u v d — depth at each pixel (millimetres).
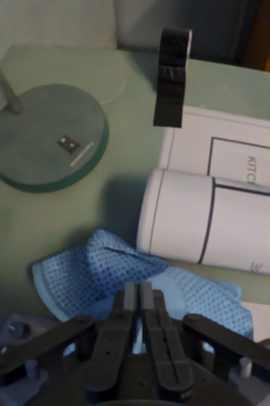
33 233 358
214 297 277
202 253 293
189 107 419
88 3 877
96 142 375
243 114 414
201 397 105
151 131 406
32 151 369
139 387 111
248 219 282
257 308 318
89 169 375
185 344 154
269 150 393
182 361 115
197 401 103
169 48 391
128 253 309
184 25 1171
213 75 441
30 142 373
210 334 143
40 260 346
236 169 383
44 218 364
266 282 331
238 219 283
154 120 412
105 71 448
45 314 323
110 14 1113
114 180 381
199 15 1114
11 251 350
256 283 331
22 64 460
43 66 456
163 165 387
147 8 1129
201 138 400
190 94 428
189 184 300
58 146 371
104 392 100
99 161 391
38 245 352
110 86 436
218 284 320
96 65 453
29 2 570
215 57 1275
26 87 441
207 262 301
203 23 1144
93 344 154
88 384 102
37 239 355
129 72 446
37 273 320
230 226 282
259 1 948
